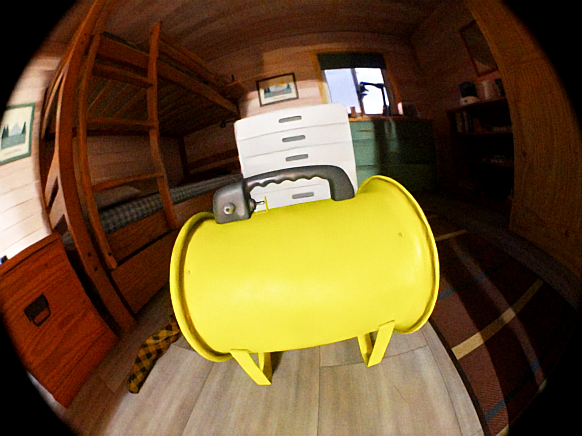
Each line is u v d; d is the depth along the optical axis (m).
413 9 0.639
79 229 0.299
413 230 0.230
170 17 0.630
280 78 1.771
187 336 0.197
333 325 0.221
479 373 0.122
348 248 0.234
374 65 1.550
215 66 1.753
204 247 0.258
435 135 1.732
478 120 0.812
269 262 0.235
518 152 0.343
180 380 0.285
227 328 0.218
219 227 0.293
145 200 0.702
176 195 0.941
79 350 0.161
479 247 0.534
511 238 0.450
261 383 0.278
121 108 0.763
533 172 0.259
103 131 0.855
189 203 1.010
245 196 0.293
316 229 0.257
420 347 0.292
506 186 0.738
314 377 0.308
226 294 0.221
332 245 0.239
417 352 0.283
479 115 0.842
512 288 0.242
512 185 0.658
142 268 0.591
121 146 1.163
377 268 0.221
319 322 0.219
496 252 0.440
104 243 0.379
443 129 1.528
